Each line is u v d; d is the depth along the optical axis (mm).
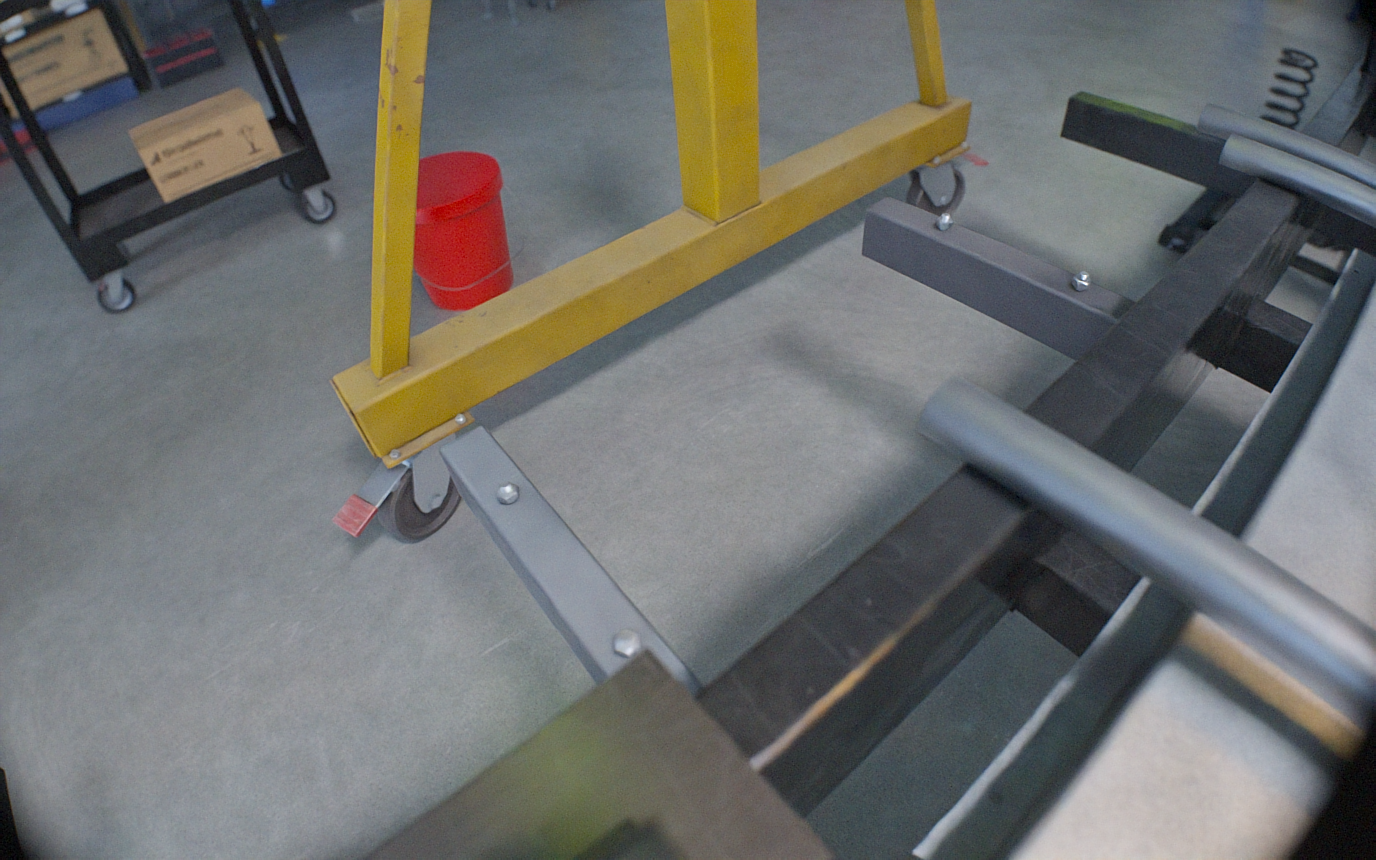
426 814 290
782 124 2207
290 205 2156
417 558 1094
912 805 758
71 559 1149
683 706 317
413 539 1083
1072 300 723
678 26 1004
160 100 3431
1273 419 565
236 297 1765
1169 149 1020
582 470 1198
